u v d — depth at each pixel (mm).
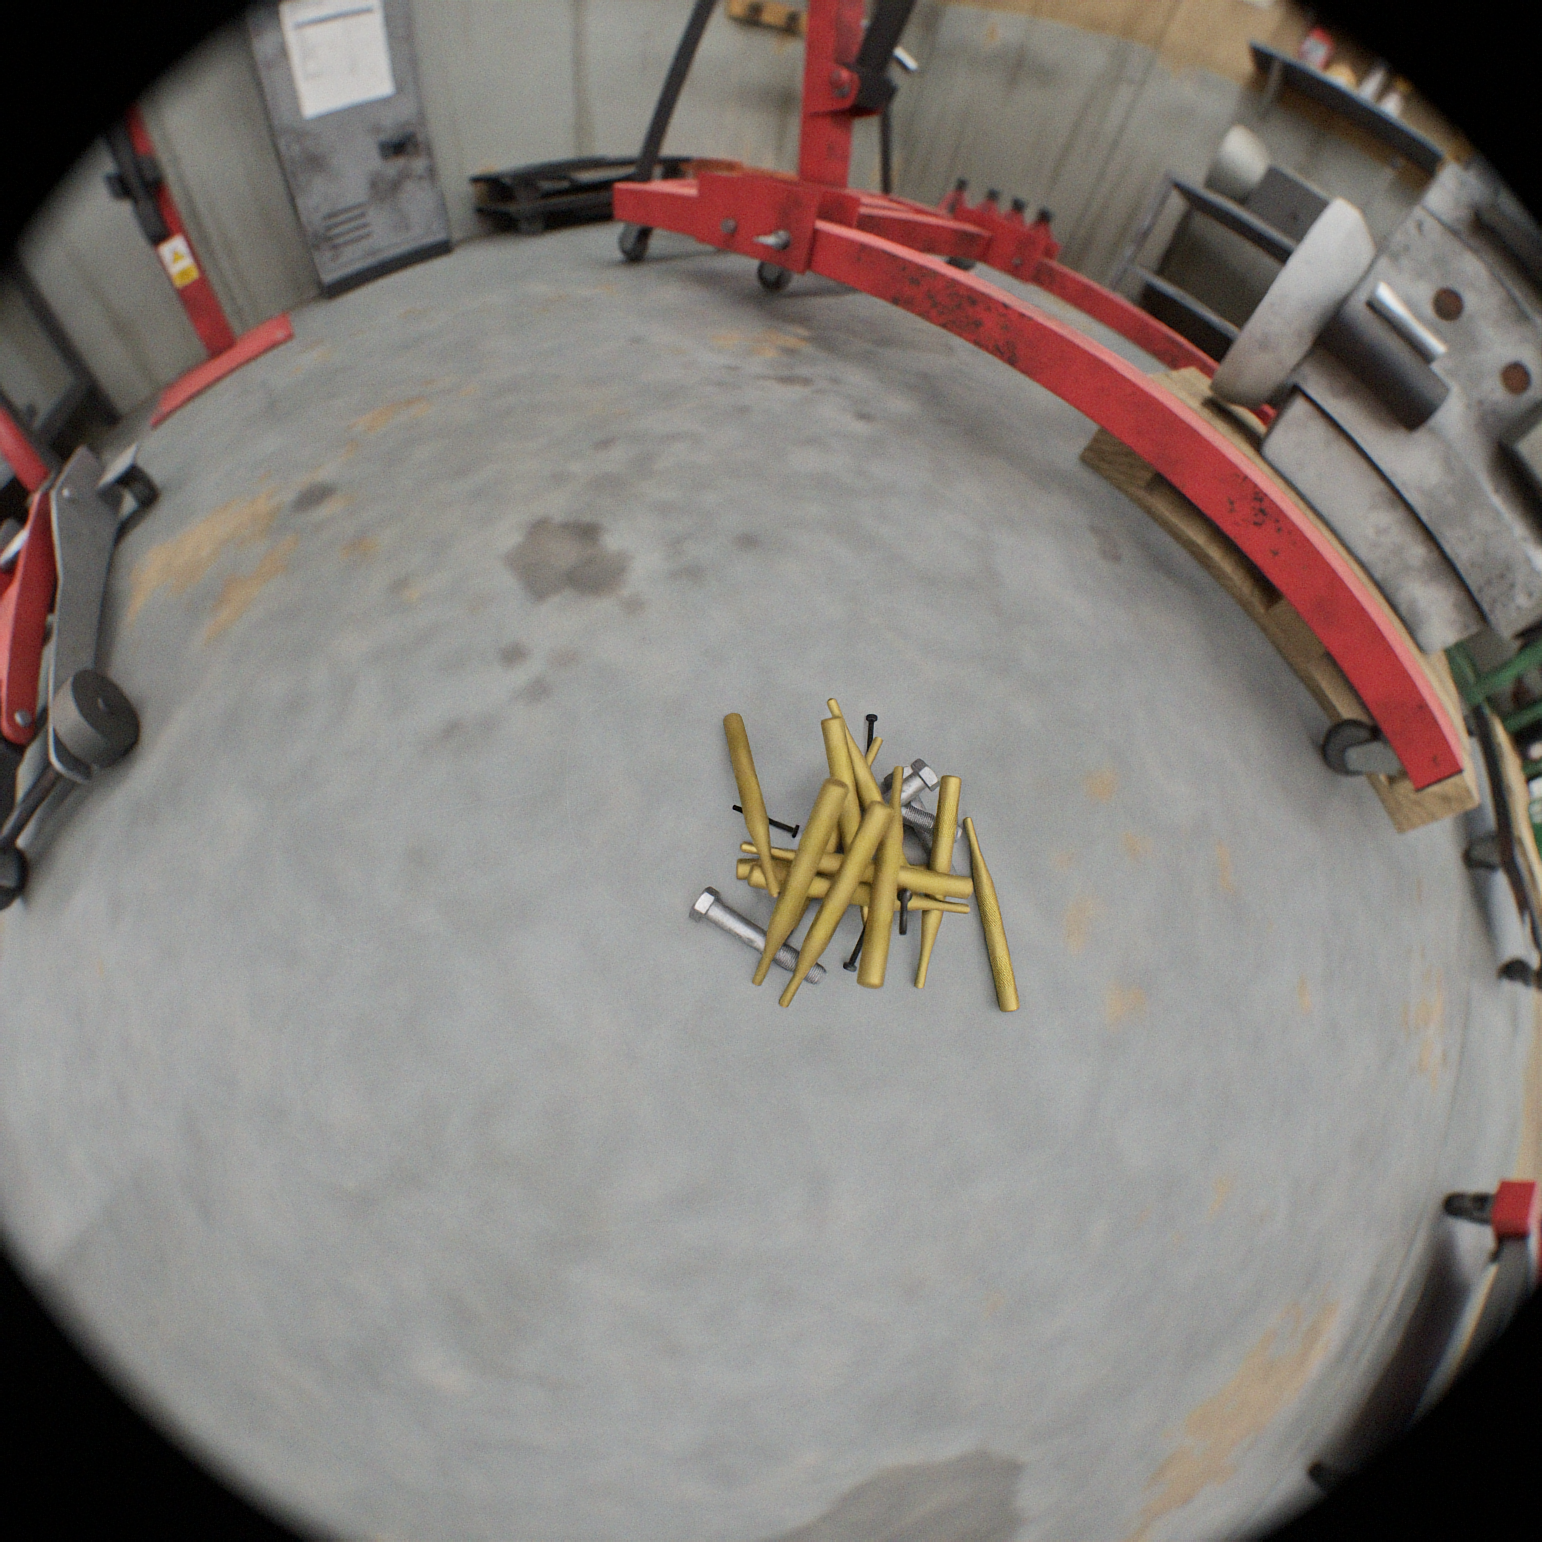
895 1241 207
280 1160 158
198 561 314
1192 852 338
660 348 534
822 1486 110
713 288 671
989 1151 235
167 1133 131
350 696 290
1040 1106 249
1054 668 388
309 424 420
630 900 271
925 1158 231
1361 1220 187
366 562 338
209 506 347
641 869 279
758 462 441
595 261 727
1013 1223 214
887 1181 223
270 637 296
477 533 363
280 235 483
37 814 169
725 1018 253
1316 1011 292
